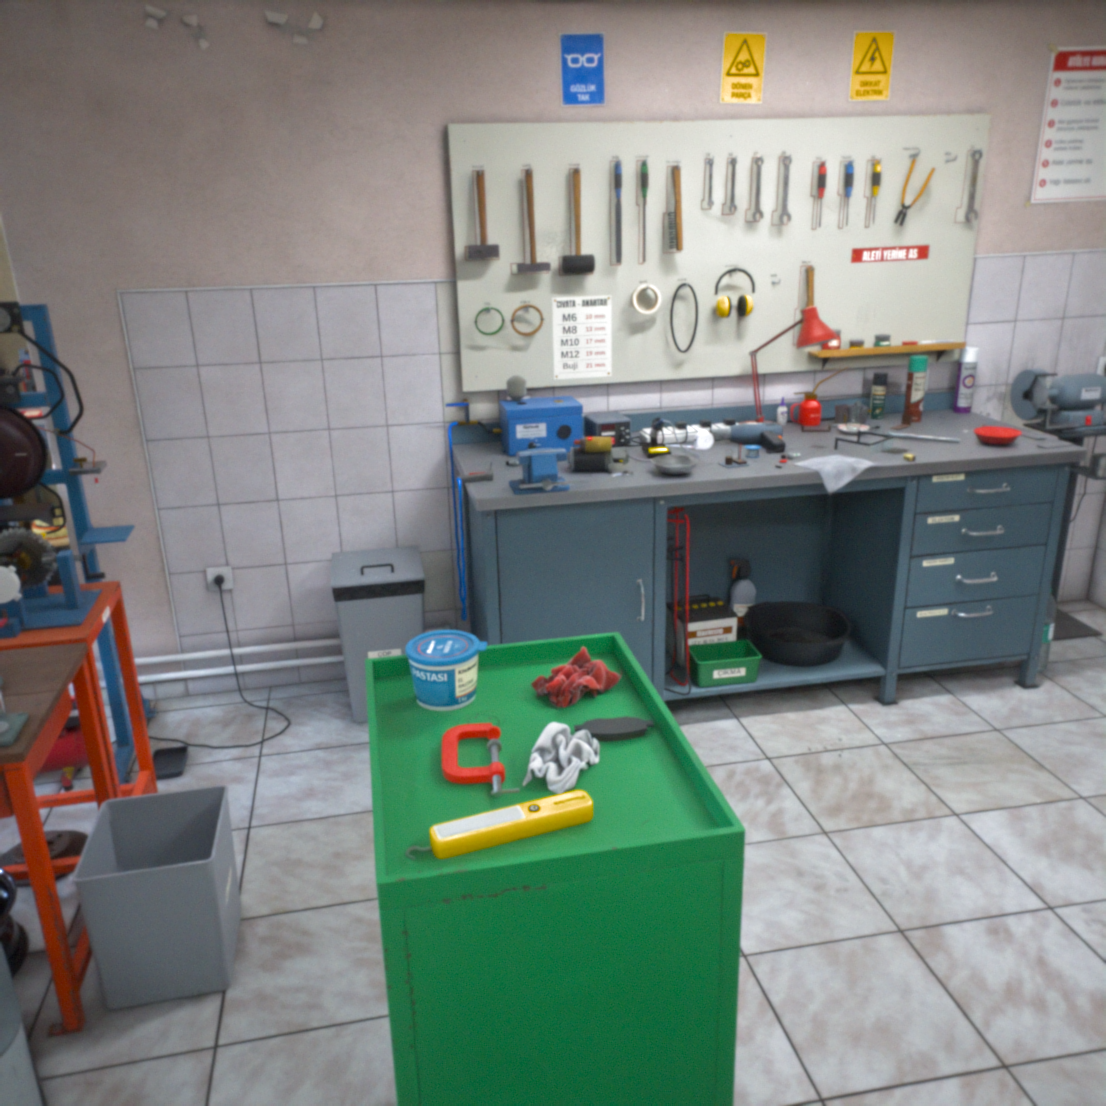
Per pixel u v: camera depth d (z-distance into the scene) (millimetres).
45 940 2115
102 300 3178
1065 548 3939
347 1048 2137
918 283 3656
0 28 2898
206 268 3205
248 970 2360
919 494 3230
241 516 3491
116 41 2959
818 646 3434
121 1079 2085
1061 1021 2169
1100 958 2342
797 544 3812
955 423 3647
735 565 3723
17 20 2899
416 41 3107
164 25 2969
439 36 3115
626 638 3198
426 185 3249
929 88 3463
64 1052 2156
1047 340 3872
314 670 3738
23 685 2235
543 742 1453
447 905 1198
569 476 3100
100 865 2313
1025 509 3326
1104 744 3213
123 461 3353
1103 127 3629
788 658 3470
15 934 2429
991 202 3643
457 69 3155
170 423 3342
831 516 3773
